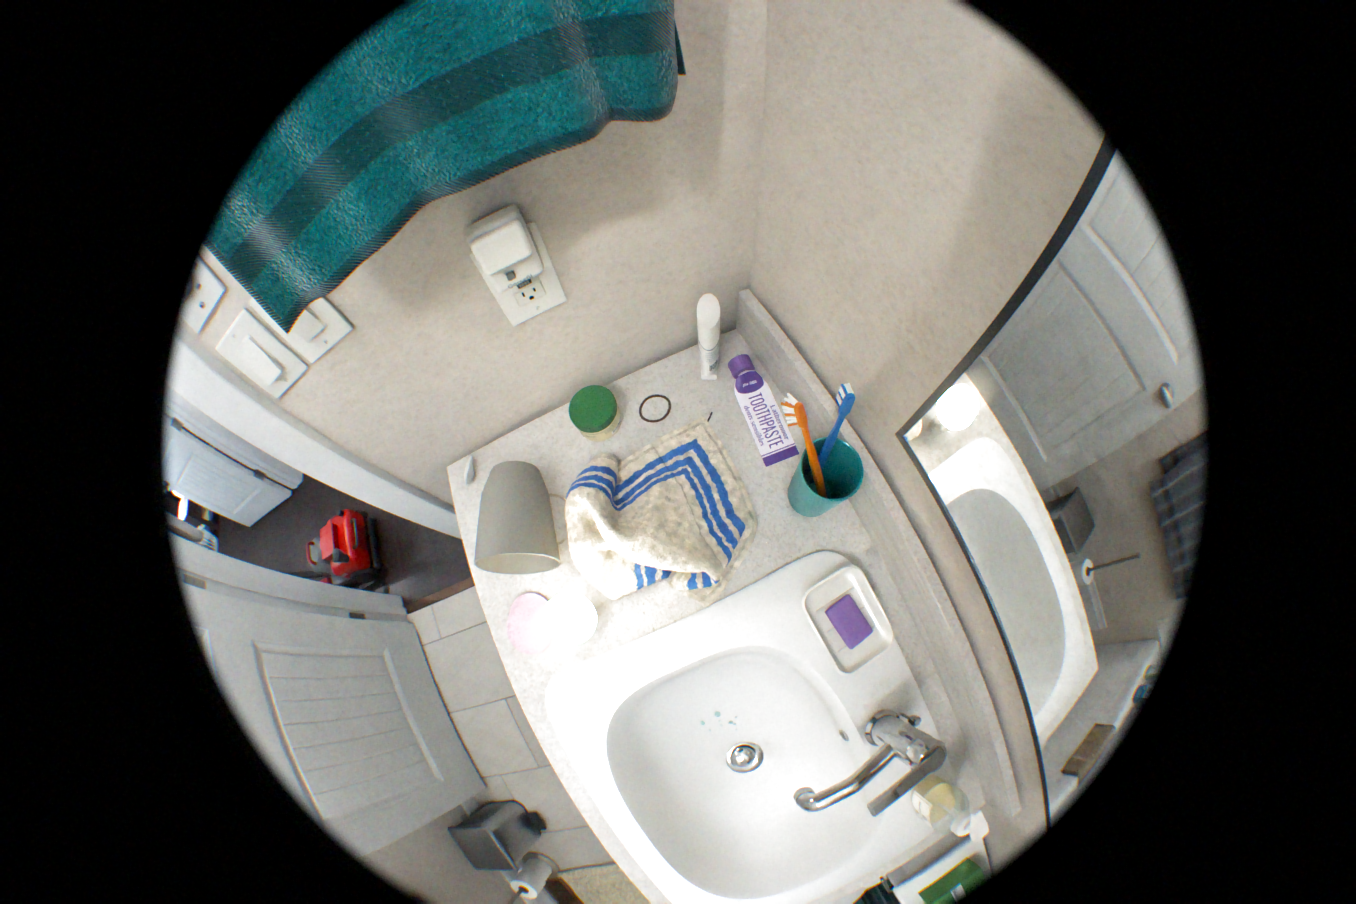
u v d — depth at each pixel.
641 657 0.421
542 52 0.124
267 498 1.362
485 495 0.428
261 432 0.259
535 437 0.553
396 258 0.255
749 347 0.589
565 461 0.535
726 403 0.554
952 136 0.142
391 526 1.403
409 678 1.007
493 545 0.386
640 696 0.436
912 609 0.413
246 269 0.106
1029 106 0.077
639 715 0.459
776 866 0.320
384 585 1.294
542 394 0.541
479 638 1.219
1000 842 0.230
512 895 0.606
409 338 0.337
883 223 0.251
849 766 0.398
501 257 0.285
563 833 0.895
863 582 0.421
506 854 0.647
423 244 0.262
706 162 0.328
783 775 0.455
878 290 0.302
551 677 0.423
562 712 0.394
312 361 0.265
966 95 0.110
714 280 0.501
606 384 0.597
